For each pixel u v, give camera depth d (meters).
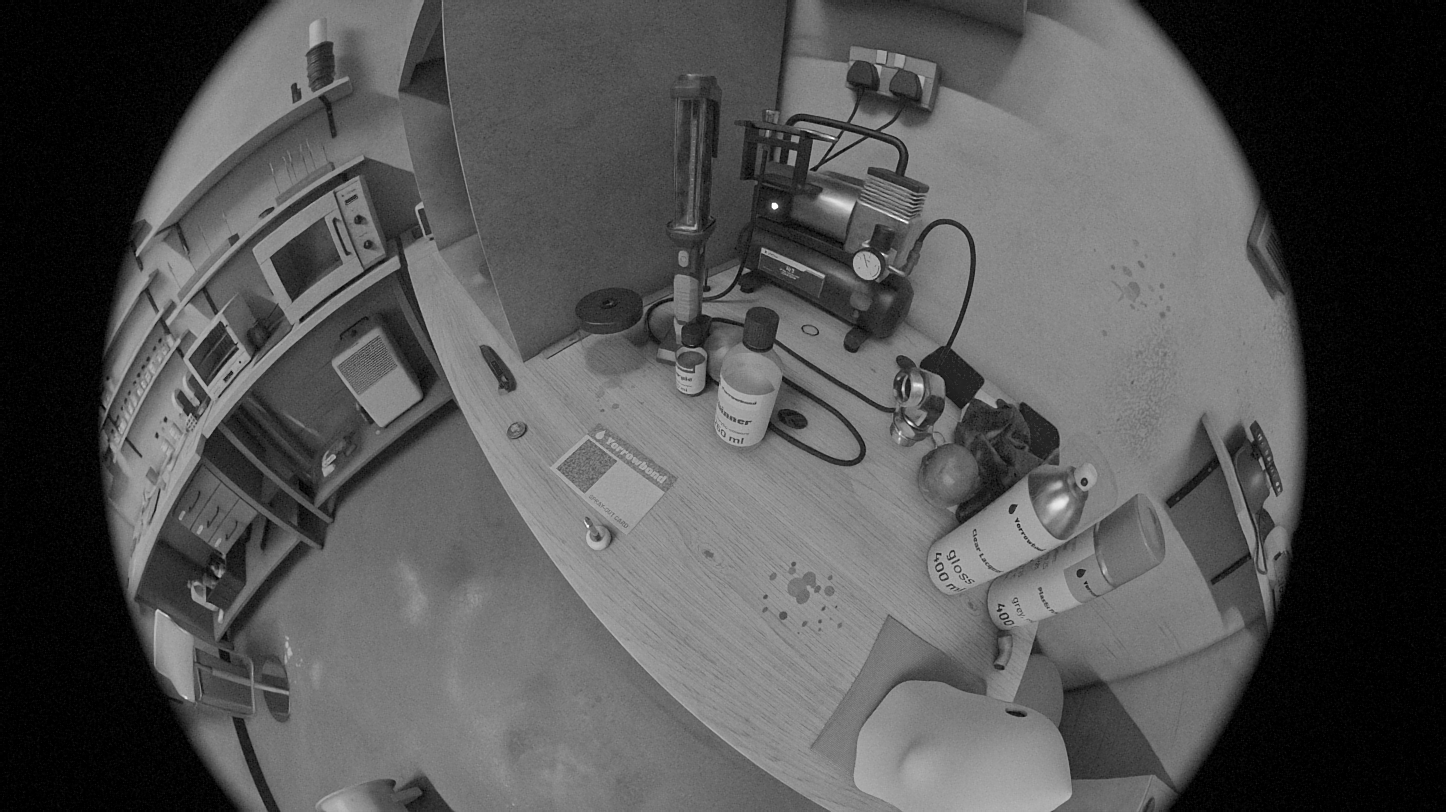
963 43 0.180
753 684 0.231
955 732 0.113
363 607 0.828
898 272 0.352
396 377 1.144
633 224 0.449
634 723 0.789
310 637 0.630
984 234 0.376
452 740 0.617
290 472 0.952
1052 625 0.546
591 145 0.318
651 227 0.477
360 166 0.655
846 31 0.281
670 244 0.528
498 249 0.325
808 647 0.251
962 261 0.434
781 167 0.431
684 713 0.823
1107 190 0.162
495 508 1.217
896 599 0.275
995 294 0.417
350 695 0.563
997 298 0.418
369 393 1.055
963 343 0.514
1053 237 0.283
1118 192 0.147
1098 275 0.246
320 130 0.380
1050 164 0.219
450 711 0.689
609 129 0.317
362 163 0.645
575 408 0.406
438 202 0.674
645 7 0.201
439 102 0.460
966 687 0.200
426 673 0.753
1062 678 0.530
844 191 0.385
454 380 0.429
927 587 0.281
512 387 0.424
